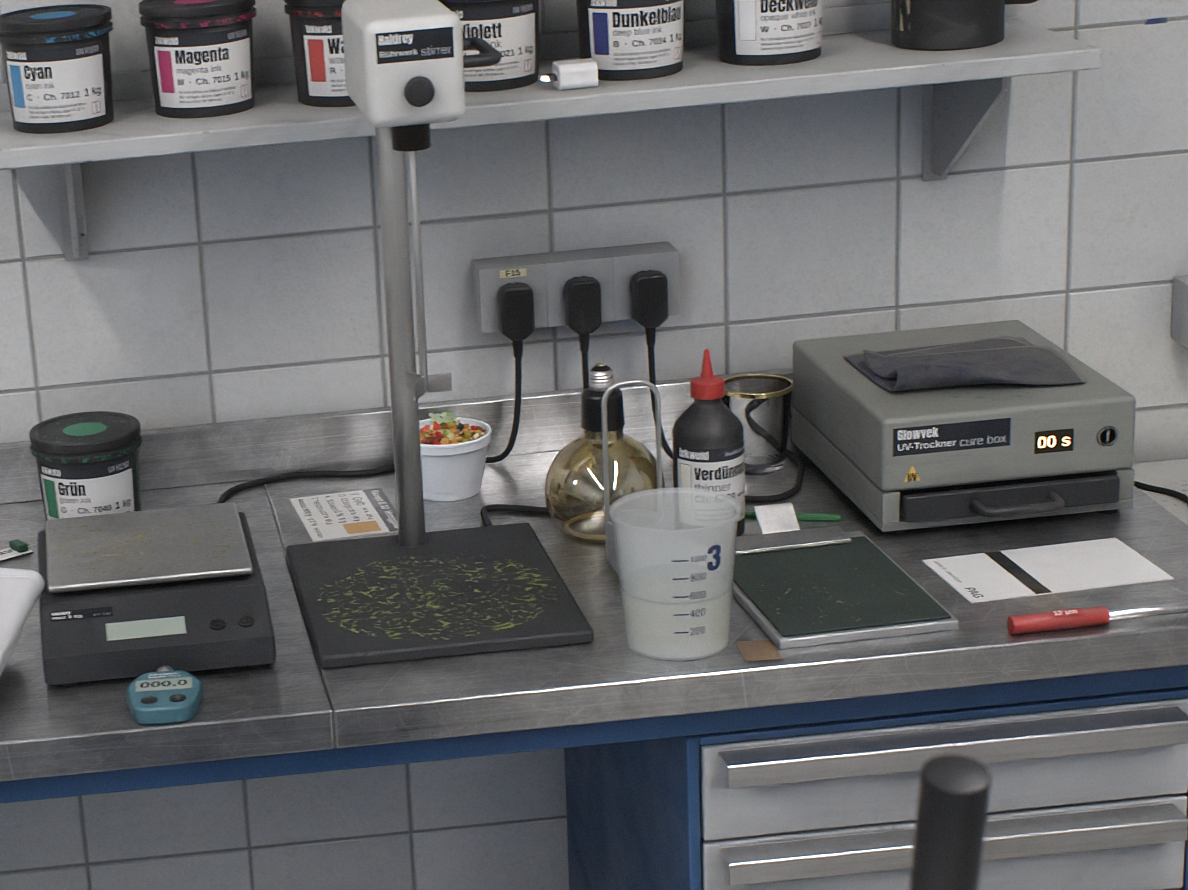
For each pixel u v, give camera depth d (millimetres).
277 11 2794
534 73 2686
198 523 2603
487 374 2942
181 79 2649
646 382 2478
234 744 2308
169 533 2582
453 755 2376
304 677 2379
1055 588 2431
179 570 2476
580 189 2878
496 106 2597
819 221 2905
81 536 2595
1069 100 2875
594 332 2933
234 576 2487
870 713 2385
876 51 2703
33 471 2930
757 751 2379
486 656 2391
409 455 2614
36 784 2362
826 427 2754
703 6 2818
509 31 2646
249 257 2882
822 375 2750
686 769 2397
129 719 2320
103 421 2822
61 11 2678
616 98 2601
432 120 2308
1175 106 2884
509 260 2875
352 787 3104
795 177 2887
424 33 2278
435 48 2283
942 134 2843
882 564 2495
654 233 2899
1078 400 2564
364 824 3121
